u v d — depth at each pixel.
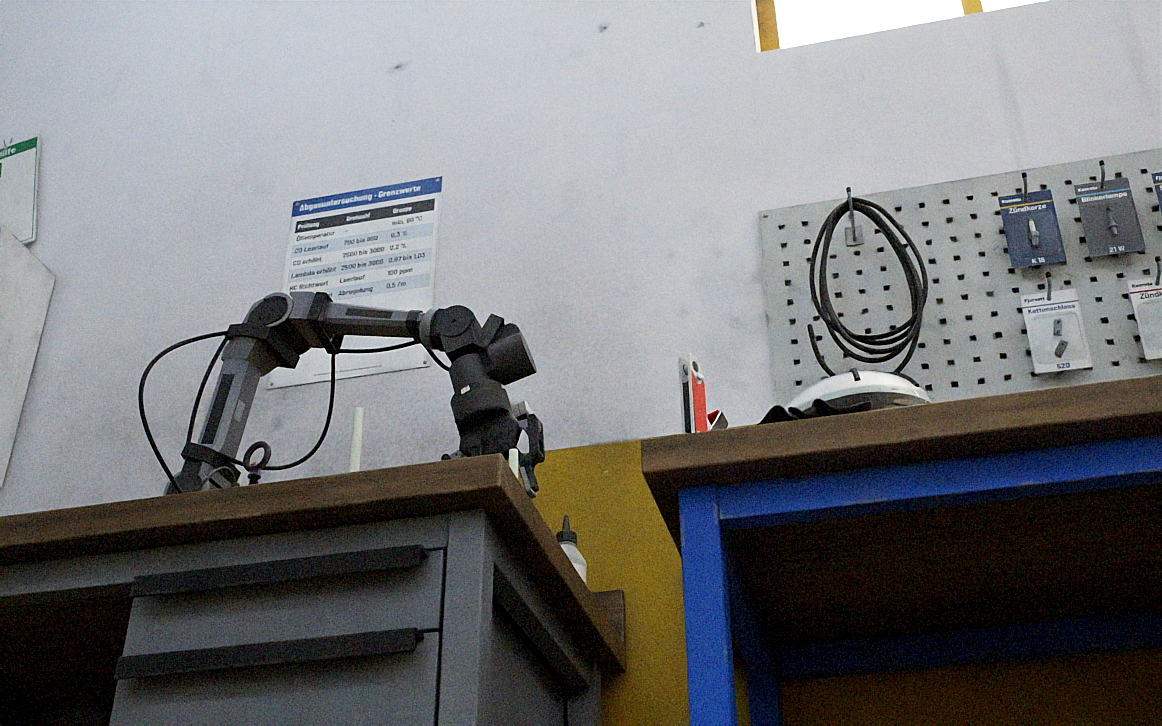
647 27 2.491
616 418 2.056
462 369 1.695
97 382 2.358
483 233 2.321
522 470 1.609
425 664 1.290
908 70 2.281
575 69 2.479
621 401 2.070
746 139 2.288
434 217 2.366
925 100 2.238
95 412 2.322
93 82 2.808
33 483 2.271
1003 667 1.715
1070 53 2.215
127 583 1.429
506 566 1.433
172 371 2.328
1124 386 1.228
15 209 2.636
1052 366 1.877
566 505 1.997
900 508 1.288
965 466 1.272
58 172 2.683
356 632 1.326
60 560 1.464
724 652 1.229
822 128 2.260
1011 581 1.554
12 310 2.372
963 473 1.269
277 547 1.404
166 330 2.383
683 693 1.800
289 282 2.369
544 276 2.238
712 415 1.441
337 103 2.589
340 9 2.737
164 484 2.202
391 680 1.289
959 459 1.277
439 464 1.357
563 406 2.091
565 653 1.639
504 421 1.654
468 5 2.647
